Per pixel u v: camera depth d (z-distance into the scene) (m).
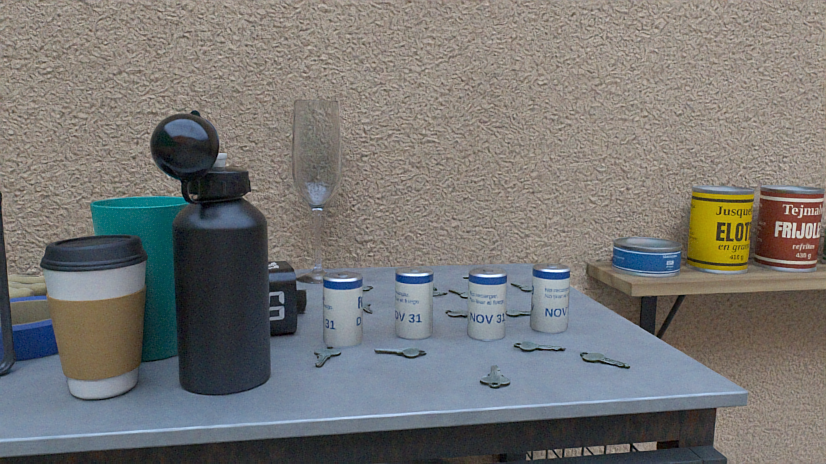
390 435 0.449
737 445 1.014
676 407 0.462
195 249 0.436
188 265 0.440
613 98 0.891
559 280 0.589
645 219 0.927
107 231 0.490
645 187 0.920
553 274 0.587
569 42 0.868
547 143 0.885
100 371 0.434
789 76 0.931
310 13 0.806
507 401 0.448
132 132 0.793
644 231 0.930
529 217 0.897
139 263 0.442
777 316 0.990
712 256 0.851
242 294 0.448
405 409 0.434
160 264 0.502
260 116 0.815
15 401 0.439
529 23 0.855
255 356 0.461
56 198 0.789
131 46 0.777
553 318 0.593
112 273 0.423
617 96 0.892
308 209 0.844
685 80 0.905
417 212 0.869
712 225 0.847
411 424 0.429
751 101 0.927
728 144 0.931
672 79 0.901
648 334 0.597
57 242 0.440
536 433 0.469
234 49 0.798
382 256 0.870
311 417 0.420
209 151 0.415
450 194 0.873
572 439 0.474
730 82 0.917
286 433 0.415
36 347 0.518
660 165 0.918
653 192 0.923
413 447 0.454
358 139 0.841
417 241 0.875
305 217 0.844
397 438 0.451
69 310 0.420
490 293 0.566
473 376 0.492
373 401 0.446
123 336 0.438
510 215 0.892
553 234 0.907
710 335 0.975
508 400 0.450
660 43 0.890
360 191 0.851
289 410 0.430
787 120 0.941
